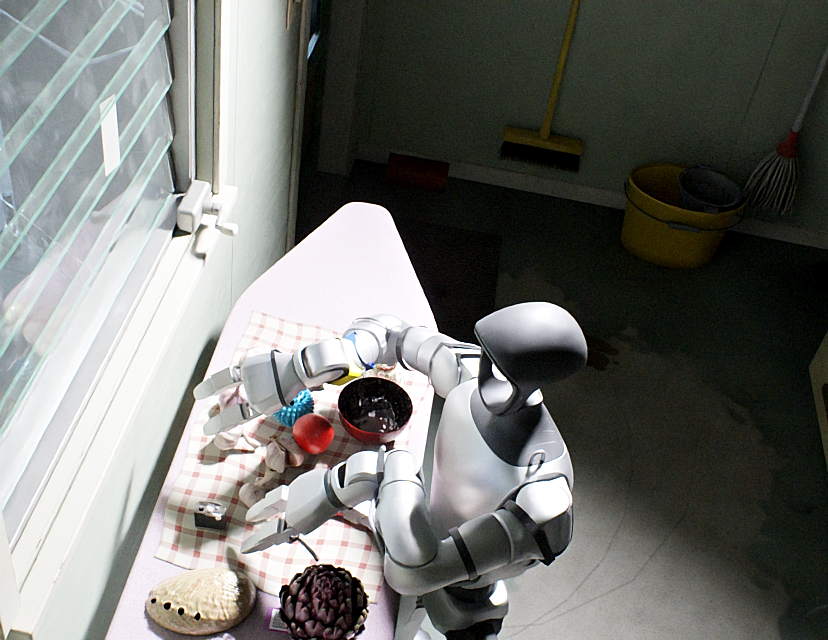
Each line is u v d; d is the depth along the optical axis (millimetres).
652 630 2571
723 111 3541
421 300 2006
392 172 3744
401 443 1742
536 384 1331
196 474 1645
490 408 1398
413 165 3785
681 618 2606
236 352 1846
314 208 3615
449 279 3427
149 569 1514
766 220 3781
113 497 1548
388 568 1316
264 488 1594
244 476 1654
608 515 2814
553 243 3644
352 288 2006
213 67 1644
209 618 1439
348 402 1747
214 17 1591
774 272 3680
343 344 1566
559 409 3075
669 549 2756
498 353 1315
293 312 1939
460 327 3267
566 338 1328
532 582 2631
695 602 2645
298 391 1555
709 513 2860
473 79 3603
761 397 3214
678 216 3465
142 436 1648
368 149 3831
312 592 1417
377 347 1641
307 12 2299
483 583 1588
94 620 1570
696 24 3360
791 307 3550
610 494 2867
